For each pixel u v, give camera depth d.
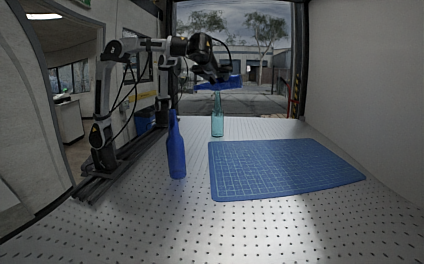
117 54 0.405
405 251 0.249
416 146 0.355
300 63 3.853
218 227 0.368
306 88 1.221
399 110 0.402
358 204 0.382
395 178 0.404
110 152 0.526
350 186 0.470
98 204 0.402
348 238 0.285
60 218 0.316
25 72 1.020
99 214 0.366
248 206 0.435
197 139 0.909
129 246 0.293
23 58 1.010
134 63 4.369
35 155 1.100
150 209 0.415
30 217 1.029
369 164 0.535
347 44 0.652
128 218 0.374
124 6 2.240
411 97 0.369
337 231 0.312
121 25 2.310
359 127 0.619
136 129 3.223
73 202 0.382
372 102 0.526
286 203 0.437
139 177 0.557
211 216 0.403
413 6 0.377
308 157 0.689
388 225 0.298
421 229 0.290
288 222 0.370
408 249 0.253
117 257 0.257
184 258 0.285
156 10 3.472
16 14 0.985
